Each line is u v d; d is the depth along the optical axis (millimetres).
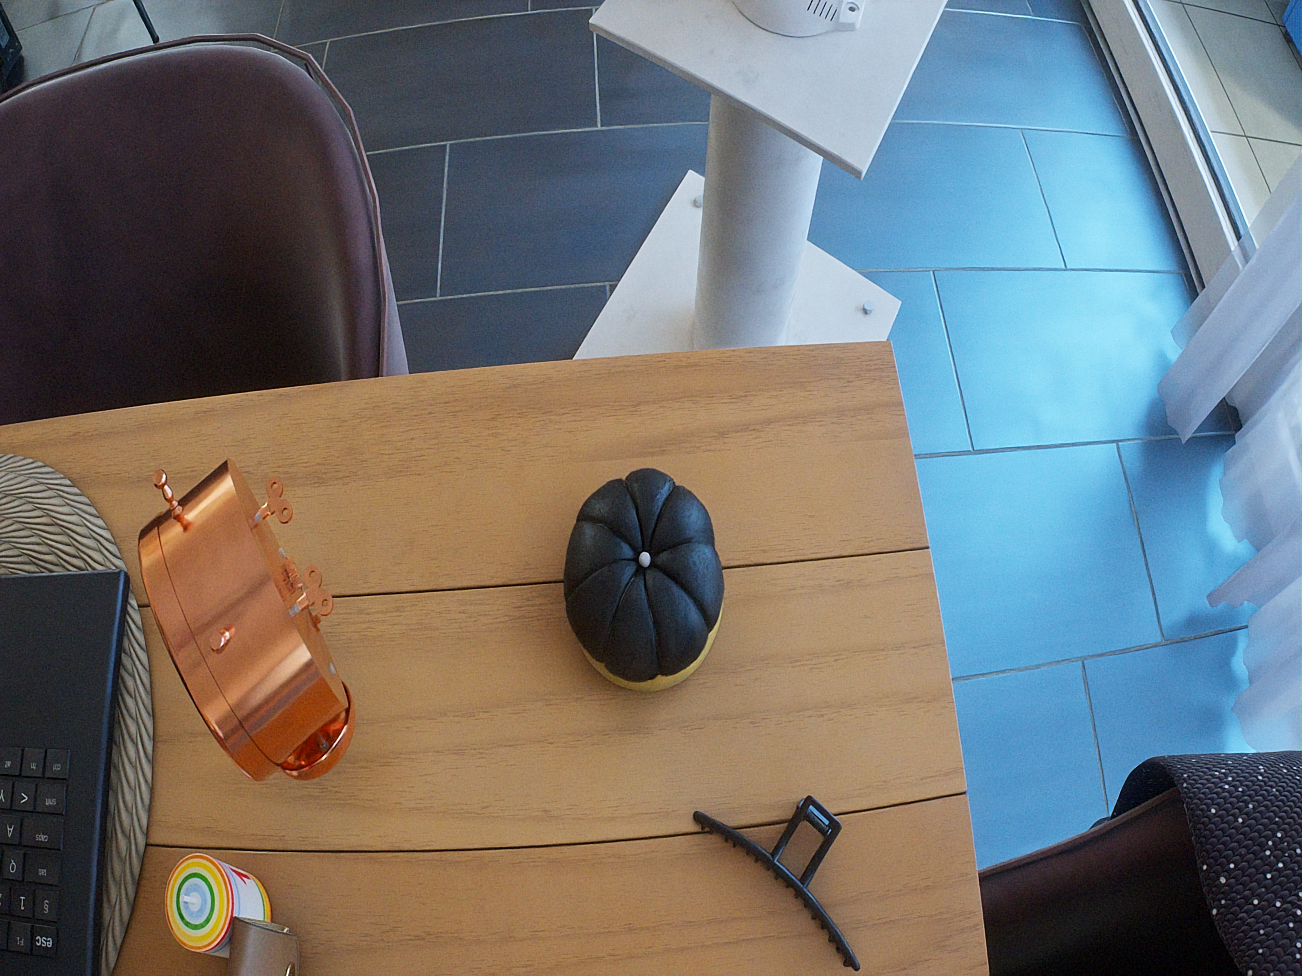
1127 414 1437
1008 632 1289
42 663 451
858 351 559
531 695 475
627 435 534
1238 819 416
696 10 918
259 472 522
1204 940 528
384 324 622
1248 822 411
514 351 1459
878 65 893
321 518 511
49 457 524
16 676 447
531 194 1585
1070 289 1535
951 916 431
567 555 469
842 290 1500
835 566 505
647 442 532
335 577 498
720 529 512
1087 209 1613
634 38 898
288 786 452
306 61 621
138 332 762
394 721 468
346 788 453
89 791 425
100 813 424
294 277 718
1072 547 1341
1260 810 413
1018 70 1758
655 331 1462
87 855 412
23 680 447
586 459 528
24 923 393
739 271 1207
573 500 518
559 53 1729
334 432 533
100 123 626
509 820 450
